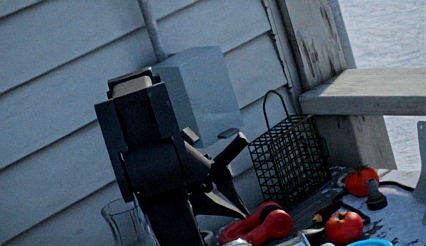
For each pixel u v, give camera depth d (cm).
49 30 175.7
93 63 181.6
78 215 180.2
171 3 190.7
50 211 175.7
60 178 177.3
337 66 213.6
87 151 180.7
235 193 158.0
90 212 181.5
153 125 129.9
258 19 203.7
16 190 172.3
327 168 202.2
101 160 182.2
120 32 183.9
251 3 203.0
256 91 203.4
